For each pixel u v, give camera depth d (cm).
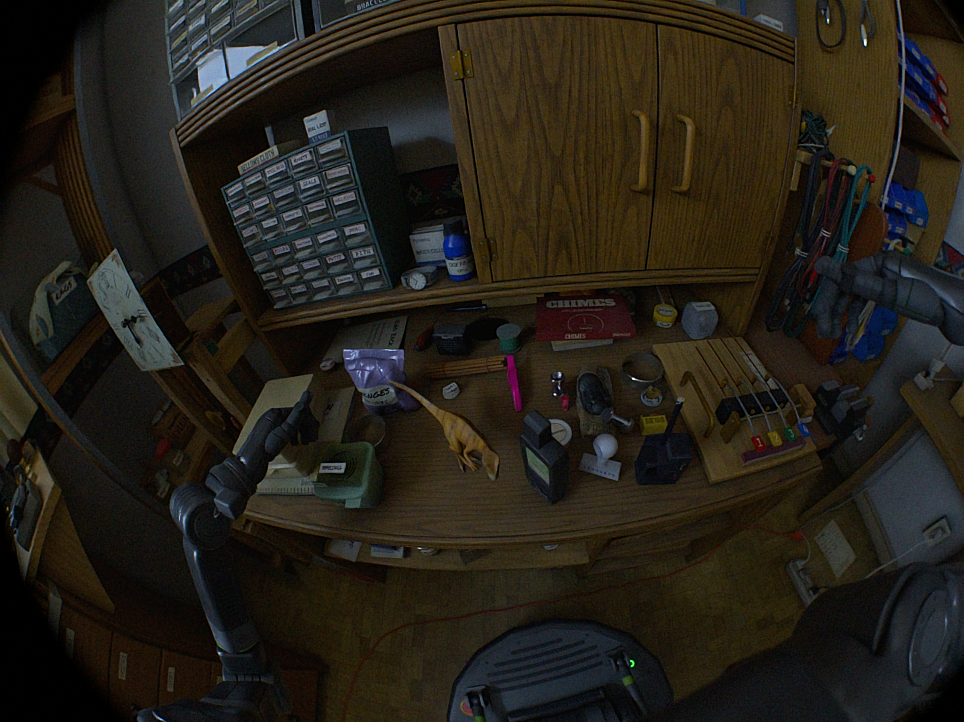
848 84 25.4
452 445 41.4
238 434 74.8
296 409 35.3
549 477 32.8
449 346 62.7
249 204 41.9
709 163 35.9
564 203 40.8
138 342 28.5
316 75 28.5
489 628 70.4
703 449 39.9
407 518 38.4
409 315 79.0
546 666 46.3
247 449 28.8
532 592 78.9
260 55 22.1
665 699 35.1
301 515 37.9
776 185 36.7
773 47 21.9
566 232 43.7
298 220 45.2
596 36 25.5
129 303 24.0
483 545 36.5
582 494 39.6
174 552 51.5
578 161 36.8
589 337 57.3
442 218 69.6
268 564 71.0
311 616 68.1
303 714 32.5
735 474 35.9
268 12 17.9
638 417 48.4
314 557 67.4
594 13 23.4
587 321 58.9
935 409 28.6
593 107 32.0
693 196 39.5
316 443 47.4
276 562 72.2
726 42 23.3
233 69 22.5
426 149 58.5
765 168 35.1
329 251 45.8
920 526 35.2
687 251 45.6
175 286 70.5
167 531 52.3
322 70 27.5
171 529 54.4
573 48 26.8
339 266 50.8
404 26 23.6
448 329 62.3
